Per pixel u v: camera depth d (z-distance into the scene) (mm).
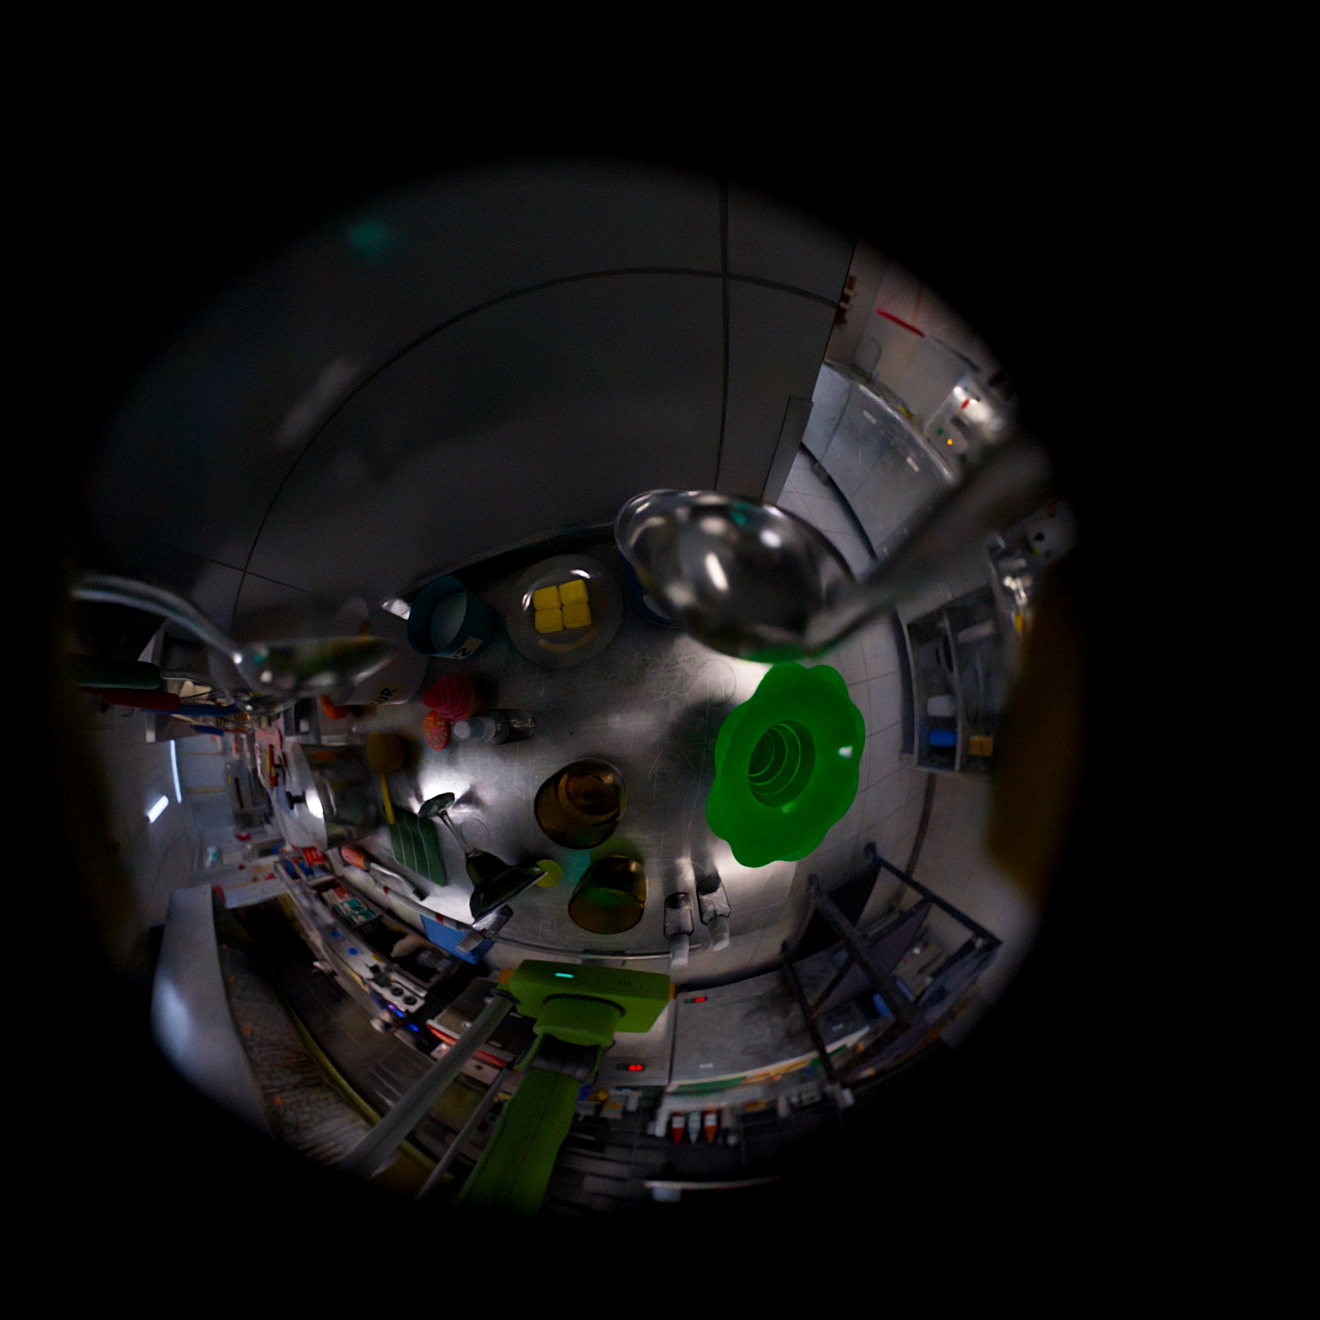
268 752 794
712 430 136
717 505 87
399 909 1530
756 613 90
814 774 143
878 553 545
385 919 1445
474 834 344
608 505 270
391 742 373
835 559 51
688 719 277
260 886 1145
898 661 602
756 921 197
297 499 125
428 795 375
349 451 112
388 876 407
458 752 362
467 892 341
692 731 274
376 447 124
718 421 122
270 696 124
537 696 333
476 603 315
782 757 198
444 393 96
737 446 146
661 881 260
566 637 322
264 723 844
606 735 303
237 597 188
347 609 324
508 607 340
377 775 421
